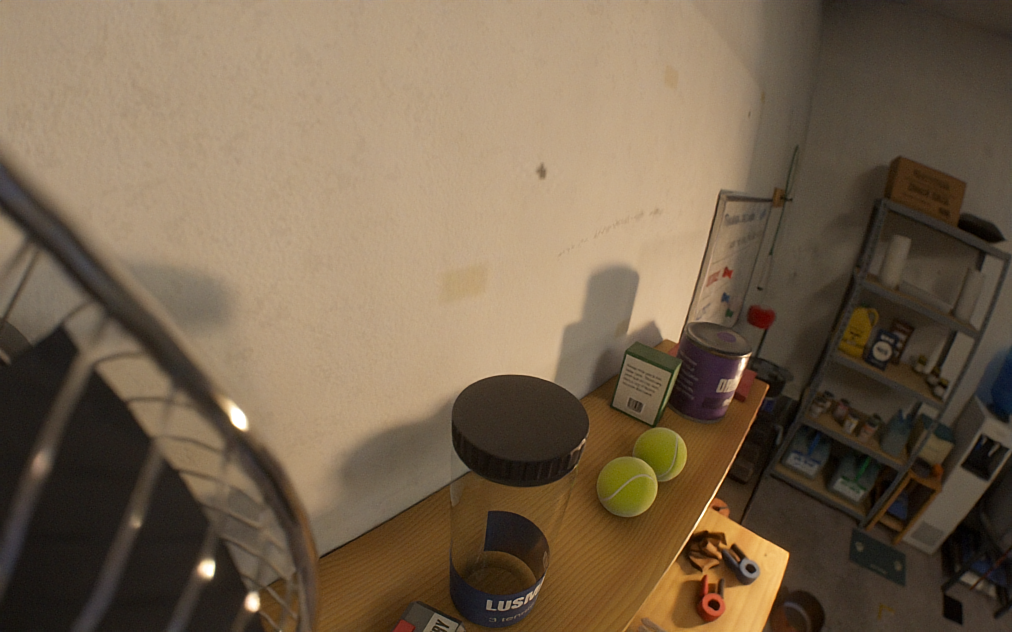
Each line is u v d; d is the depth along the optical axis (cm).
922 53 115.0
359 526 34.5
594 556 35.1
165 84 12.7
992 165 105.1
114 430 5.5
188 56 12.9
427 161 25.8
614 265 51.8
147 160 13.6
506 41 25.9
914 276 158.9
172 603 6.0
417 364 32.6
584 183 39.9
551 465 18.4
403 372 31.7
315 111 19.0
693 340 53.4
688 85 49.5
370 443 31.8
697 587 69.4
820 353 210.2
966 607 97.3
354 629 25.8
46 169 9.6
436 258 29.8
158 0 10.3
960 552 125.0
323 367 25.9
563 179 37.2
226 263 18.7
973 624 85.7
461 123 26.4
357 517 33.9
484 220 31.9
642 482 36.9
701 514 40.1
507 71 27.2
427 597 29.7
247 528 25.0
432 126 24.9
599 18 31.5
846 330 170.5
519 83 28.5
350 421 29.4
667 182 55.0
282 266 21.3
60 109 9.1
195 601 6.5
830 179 182.5
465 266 32.4
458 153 27.4
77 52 8.5
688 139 55.6
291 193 20.0
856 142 164.5
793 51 100.6
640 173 48.0
